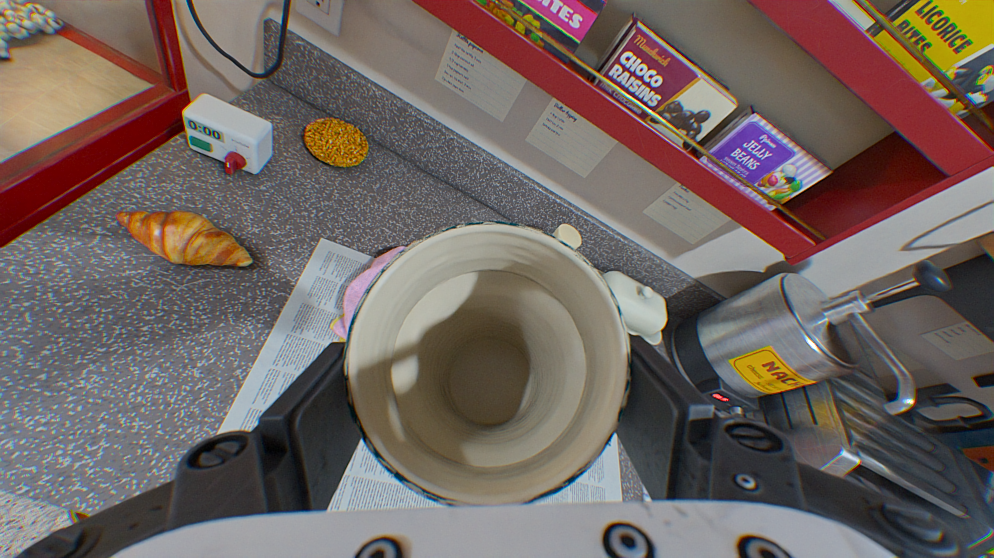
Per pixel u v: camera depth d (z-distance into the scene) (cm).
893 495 78.9
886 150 48.8
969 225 56.7
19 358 33.8
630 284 72.3
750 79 48.5
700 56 47.9
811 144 52.6
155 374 37.6
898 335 76.2
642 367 9.4
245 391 40.3
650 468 9.0
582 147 61.8
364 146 63.1
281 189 54.8
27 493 30.2
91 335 36.9
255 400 40.3
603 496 53.5
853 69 36.2
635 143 46.6
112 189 44.4
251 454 6.7
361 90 61.4
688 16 45.2
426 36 54.7
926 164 43.9
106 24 65.5
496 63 55.2
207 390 38.9
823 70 46.1
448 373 18.8
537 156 65.1
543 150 63.9
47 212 48.6
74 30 56.3
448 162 68.0
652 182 63.7
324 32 57.8
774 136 47.9
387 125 65.2
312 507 8.1
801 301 60.1
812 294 63.5
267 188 53.8
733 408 69.1
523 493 8.9
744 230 66.4
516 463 11.3
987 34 34.3
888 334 76.7
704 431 7.7
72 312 37.1
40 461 31.4
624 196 67.0
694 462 7.4
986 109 41.1
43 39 53.4
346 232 56.2
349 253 54.5
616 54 42.7
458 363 19.8
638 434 9.7
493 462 12.4
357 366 10.1
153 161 48.3
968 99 36.0
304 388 8.4
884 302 67.9
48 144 46.9
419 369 14.5
